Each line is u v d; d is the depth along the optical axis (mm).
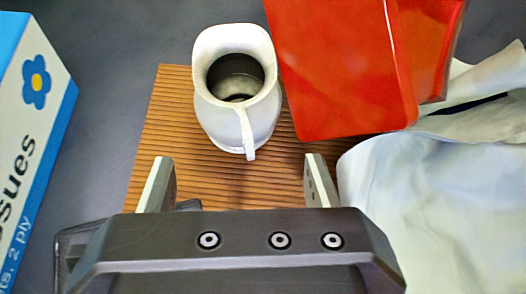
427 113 288
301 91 259
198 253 130
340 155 300
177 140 305
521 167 240
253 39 270
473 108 275
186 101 320
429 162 281
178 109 317
